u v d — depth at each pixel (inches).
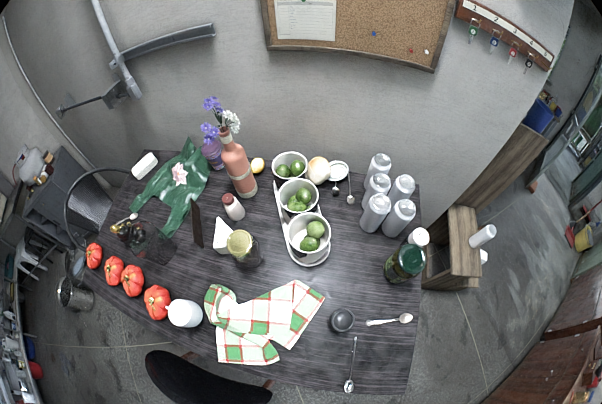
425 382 37.68
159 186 32.58
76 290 41.14
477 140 22.95
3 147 19.98
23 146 27.39
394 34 15.38
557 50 6.40
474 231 36.83
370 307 23.63
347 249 27.21
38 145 34.75
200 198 31.68
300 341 22.16
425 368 39.62
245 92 26.17
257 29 18.03
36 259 52.17
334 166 32.81
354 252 26.98
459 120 21.64
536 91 12.57
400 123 25.30
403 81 20.09
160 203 31.62
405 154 29.74
